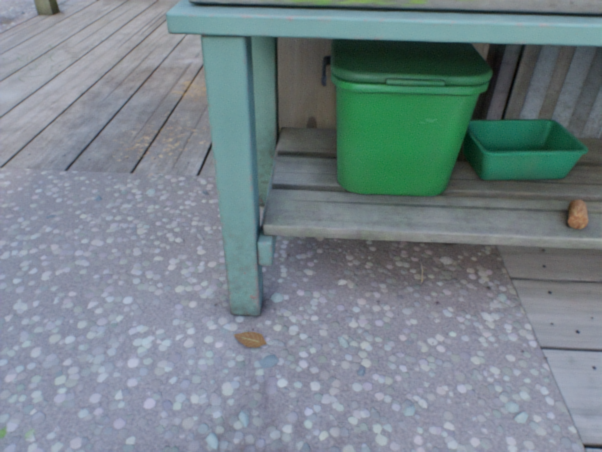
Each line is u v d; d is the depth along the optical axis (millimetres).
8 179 992
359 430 558
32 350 643
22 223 871
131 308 707
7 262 785
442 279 767
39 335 664
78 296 725
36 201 929
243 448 538
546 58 831
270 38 735
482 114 947
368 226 616
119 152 1094
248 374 617
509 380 616
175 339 662
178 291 737
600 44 441
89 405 579
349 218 630
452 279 767
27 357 634
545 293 746
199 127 1205
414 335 673
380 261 800
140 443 541
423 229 613
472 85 564
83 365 625
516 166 688
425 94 572
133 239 838
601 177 725
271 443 543
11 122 1213
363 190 671
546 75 848
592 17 453
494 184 704
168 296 728
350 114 600
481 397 595
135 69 1546
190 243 831
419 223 623
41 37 1819
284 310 708
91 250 812
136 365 626
